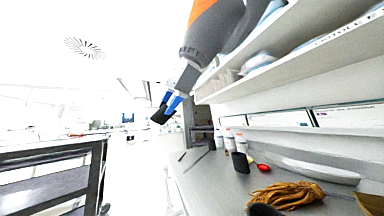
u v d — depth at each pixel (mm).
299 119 359
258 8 143
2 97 3186
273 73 323
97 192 592
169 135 1897
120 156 2636
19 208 456
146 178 1476
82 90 3103
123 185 1340
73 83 2679
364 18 159
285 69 300
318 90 358
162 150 1778
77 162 2387
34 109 4030
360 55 251
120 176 1586
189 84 248
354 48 221
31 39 1327
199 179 322
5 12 1013
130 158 2422
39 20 1107
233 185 282
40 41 1365
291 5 242
